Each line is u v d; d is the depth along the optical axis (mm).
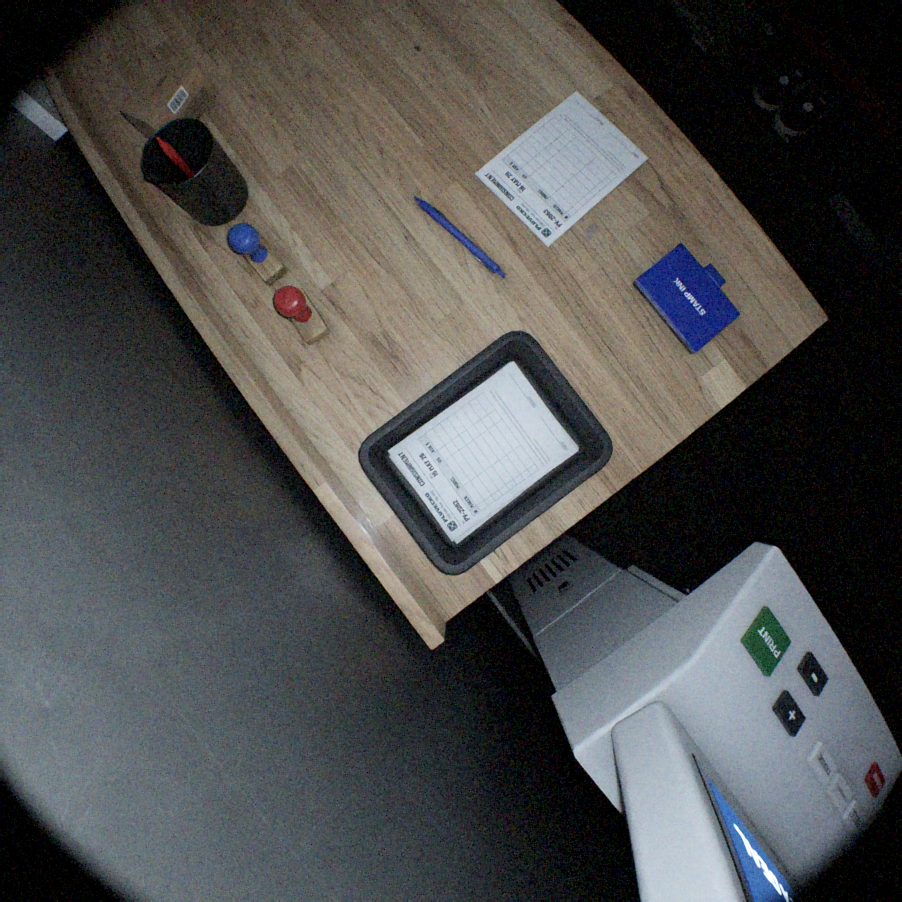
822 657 484
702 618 481
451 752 397
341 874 193
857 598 1440
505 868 325
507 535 518
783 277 568
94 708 150
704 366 564
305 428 563
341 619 390
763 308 566
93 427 257
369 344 566
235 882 147
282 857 174
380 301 568
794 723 445
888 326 1471
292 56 581
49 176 414
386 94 578
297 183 574
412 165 574
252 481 418
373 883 205
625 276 568
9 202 308
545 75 578
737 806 389
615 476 560
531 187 571
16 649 137
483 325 567
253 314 568
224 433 432
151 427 318
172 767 162
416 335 567
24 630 144
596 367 564
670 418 562
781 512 1452
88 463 234
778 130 1435
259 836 173
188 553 265
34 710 129
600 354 565
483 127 575
